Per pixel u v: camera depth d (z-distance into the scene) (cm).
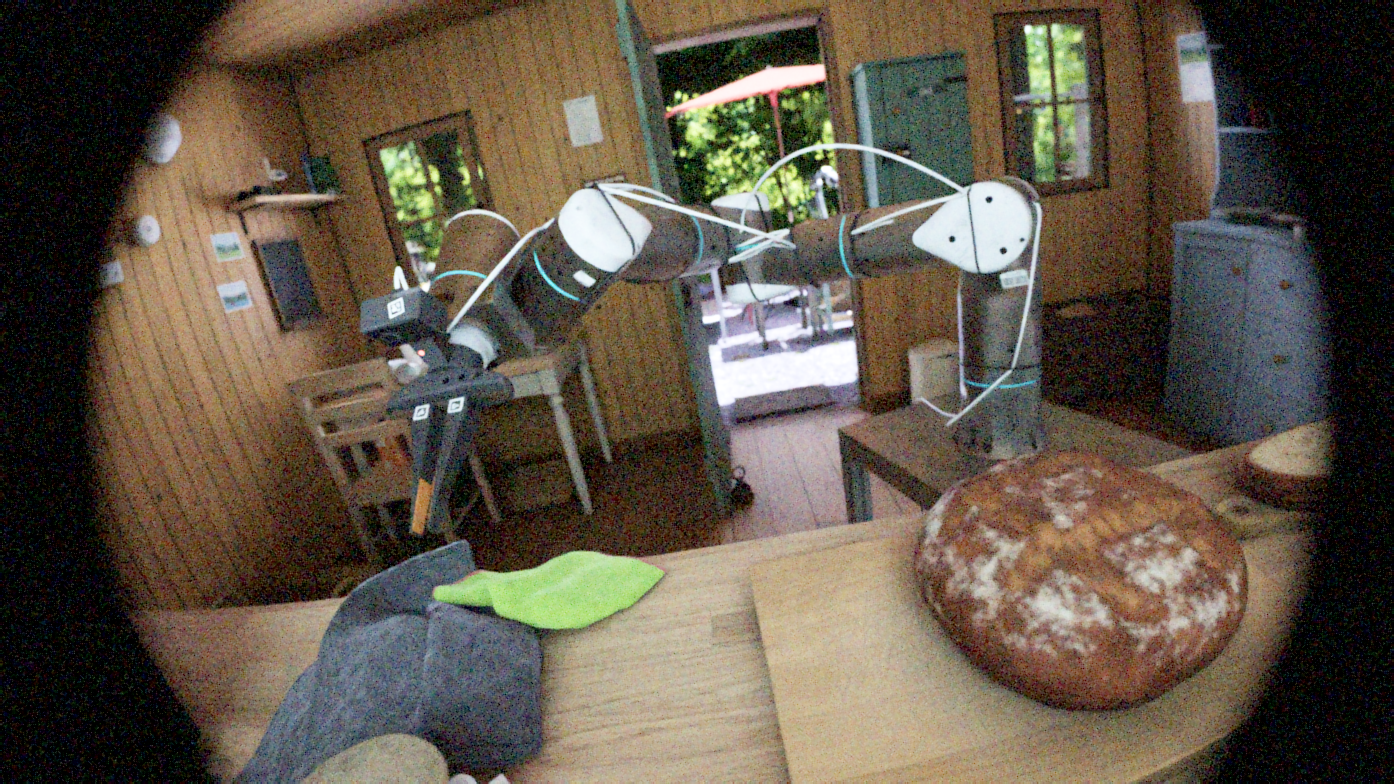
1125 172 260.2
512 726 35.1
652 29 240.0
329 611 53.8
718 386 399.6
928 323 287.3
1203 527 27.8
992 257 70.4
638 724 35.7
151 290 159.9
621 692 38.6
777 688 34.2
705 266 83.6
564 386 297.5
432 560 49.8
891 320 286.6
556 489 264.1
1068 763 25.3
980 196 68.4
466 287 59.0
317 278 251.7
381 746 27.2
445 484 50.3
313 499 227.8
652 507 248.1
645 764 32.7
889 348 291.7
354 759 26.5
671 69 1379.3
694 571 50.5
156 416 157.7
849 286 287.1
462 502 289.7
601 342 289.5
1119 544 27.6
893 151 234.0
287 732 35.6
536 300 66.4
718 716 35.2
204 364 181.3
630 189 69.3
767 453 278.3
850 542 50.2
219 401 186.2
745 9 237.3
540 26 238.5
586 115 252.3
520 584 45.9
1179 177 240.1
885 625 37.4
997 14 238.9
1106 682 24.7
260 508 197.7
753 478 256.2
